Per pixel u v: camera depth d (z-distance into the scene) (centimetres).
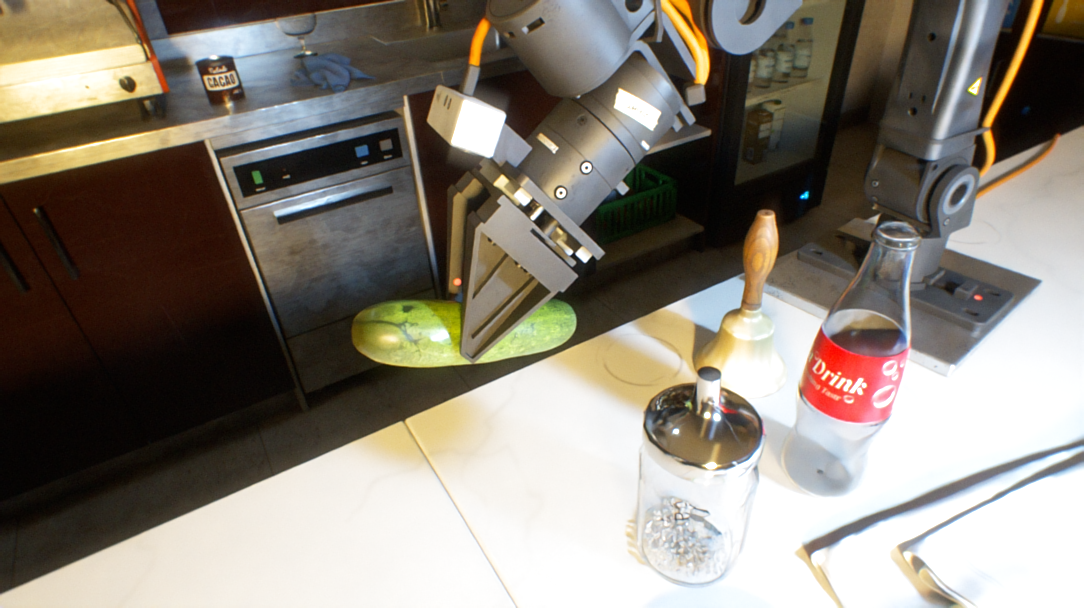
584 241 36.9
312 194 159.8
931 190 55.8
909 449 49.1
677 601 40.3
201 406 169.9
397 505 47.7
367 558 44.1
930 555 40.1
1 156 124.5
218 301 158.7
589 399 55.8
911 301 61.5
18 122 142.8
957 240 73.9
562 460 50.3
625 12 34.0
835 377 39.5
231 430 185.6
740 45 38.0
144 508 164.4
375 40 191.4
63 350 145.5
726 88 218.1
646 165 262.9
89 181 132.5
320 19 189.3
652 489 47.5
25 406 147.1
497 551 44.0
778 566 41.8
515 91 173.4
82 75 124.7
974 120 53.1
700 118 226.7
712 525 44.6
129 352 153.4
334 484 49.7
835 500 45.7
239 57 183.2
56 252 131.9
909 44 52.2
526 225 35.7
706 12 37.1
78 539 157.8
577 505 46.7
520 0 32.5
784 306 65.3
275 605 41.7
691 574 41.7
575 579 41.9
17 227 129.8
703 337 62.0
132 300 148.0
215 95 143.2
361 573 43.2
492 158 37.8
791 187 255.8
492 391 57.4
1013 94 258.2
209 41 177.6
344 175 161.7
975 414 51.7
